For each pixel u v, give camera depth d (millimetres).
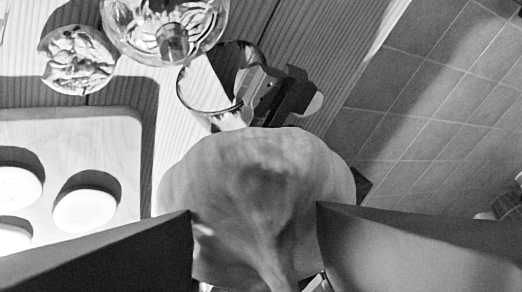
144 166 396
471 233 52
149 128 366
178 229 72
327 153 110
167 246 66
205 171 87
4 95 234
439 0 1655
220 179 87
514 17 2045
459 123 2601
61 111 276
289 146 101
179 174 89
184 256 75
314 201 100
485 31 2004
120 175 361
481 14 1881
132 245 51
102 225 389
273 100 279
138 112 340
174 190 89
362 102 1889
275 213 93
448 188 3343
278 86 268
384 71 1811
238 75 294
